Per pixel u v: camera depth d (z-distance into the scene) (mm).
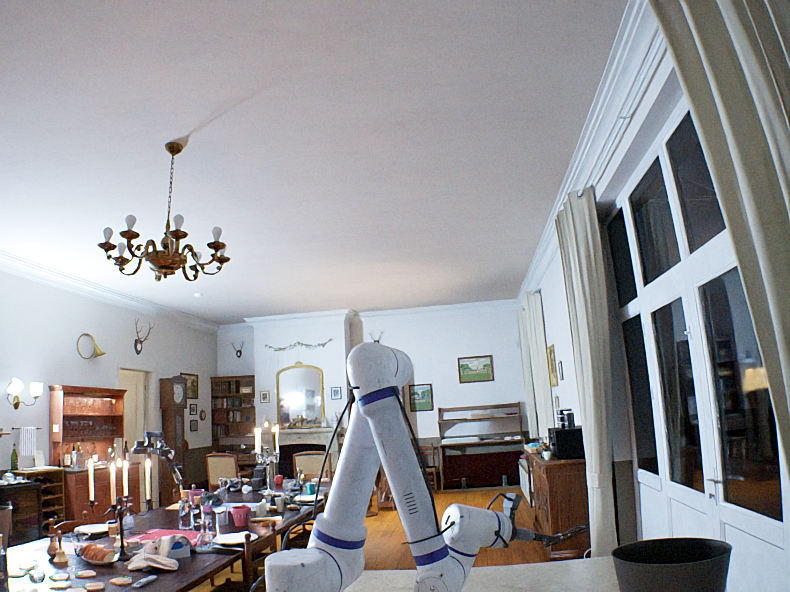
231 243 5244
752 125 1362
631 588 928
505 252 6160
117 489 5917
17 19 1928
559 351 6036
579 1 2149
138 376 7742
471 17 2266
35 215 4069
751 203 1338
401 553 4917
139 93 2636
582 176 3908
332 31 2320
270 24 2235
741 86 1395
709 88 1616
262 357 9307
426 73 2693
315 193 4176
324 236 5230
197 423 8883
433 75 2713
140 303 7433
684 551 1019
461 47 2485
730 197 1510
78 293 6202
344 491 1326
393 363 1294
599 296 3763
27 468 4890
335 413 8726
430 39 2417
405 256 6099
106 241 2862
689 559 1007
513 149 3601
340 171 3813
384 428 1192
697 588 851
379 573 1861
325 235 5202
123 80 2503
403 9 2200
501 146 3551
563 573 1670
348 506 1319
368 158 3637
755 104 1375
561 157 3744
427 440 8940
